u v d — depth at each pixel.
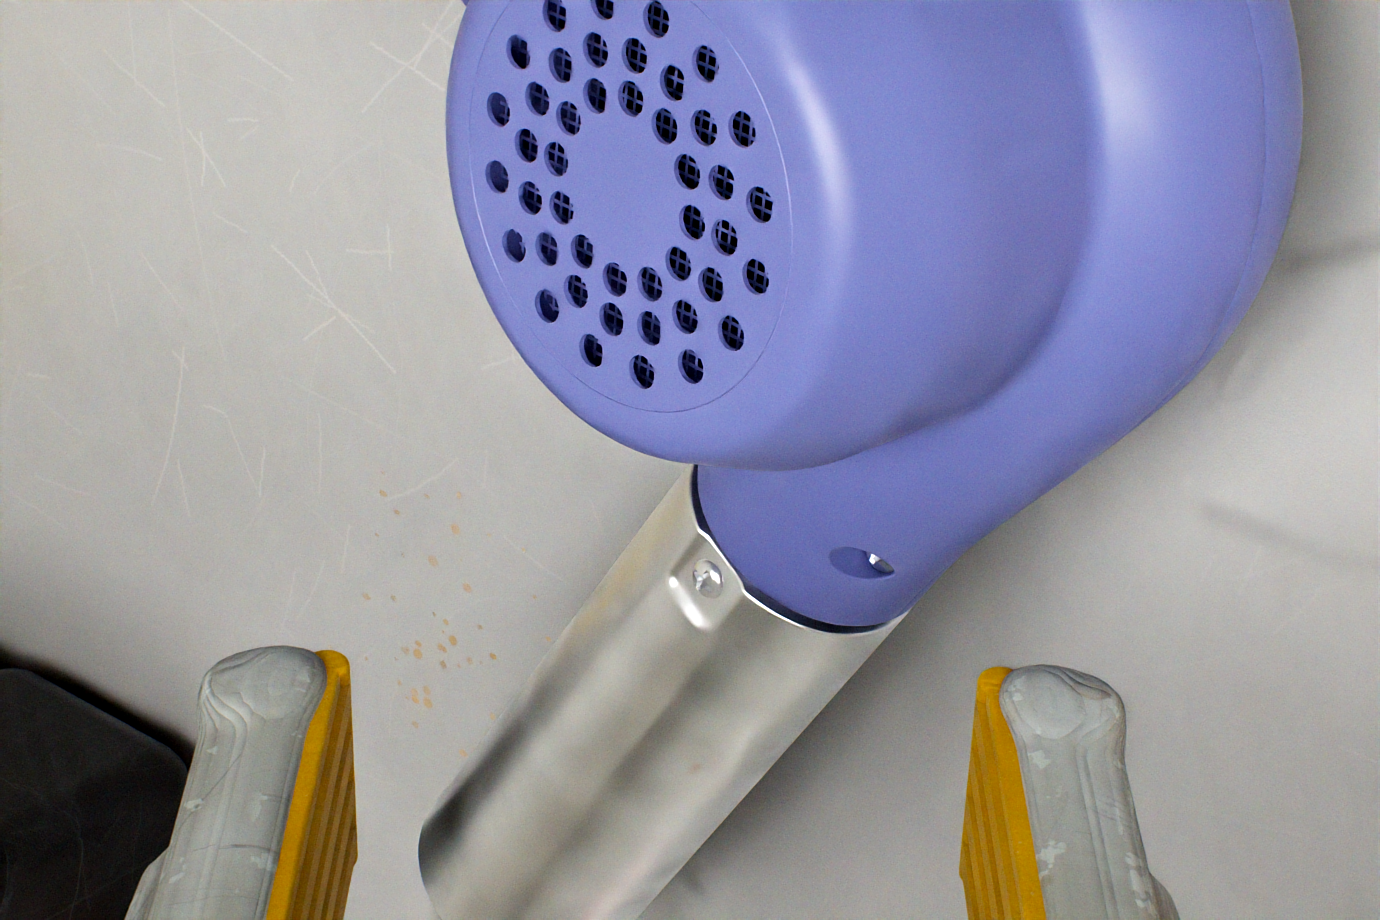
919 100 0.311
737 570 0.393
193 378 0.525
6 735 0.543
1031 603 0.429
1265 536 0.402
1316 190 0.382
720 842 0.481
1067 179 0.326
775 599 0.389
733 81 0.313
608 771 0.421
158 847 0.543
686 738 0.412
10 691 0.556
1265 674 0.409
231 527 0.531
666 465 0.464
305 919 0.256
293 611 0.528
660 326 0.338
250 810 0.260
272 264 0.504
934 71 0.312
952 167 0.313
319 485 0.514
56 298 0.542
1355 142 0.377
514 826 0.438
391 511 0.505
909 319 0.318
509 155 0.341
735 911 0.483
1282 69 0.337
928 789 0.451
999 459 0.358
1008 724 0.274
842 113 0.308
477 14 0.338
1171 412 0.405
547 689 0.428
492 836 0.443
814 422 0.326
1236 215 0.336
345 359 0.501
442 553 0.500
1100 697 0.277
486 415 0.484
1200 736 0.418
